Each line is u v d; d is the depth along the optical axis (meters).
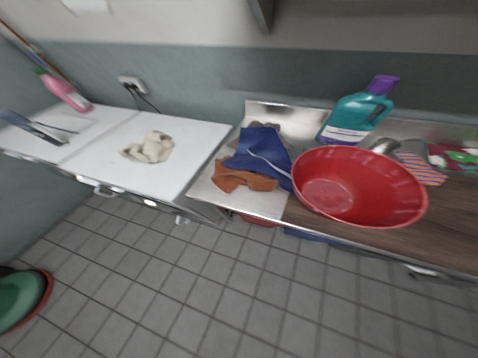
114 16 0.555
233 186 0.514
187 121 0.828
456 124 0.534
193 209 0.723
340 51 0.456
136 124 0.832
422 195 0.325
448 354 0.795
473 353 0.794
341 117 0.502
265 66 0.556
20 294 0.949
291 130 0.699
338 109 0.488
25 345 0.881
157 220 1.312
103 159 0.674
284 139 0.629
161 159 0.639
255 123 0.677
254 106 0.710
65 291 1.031
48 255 1.176
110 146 0.727
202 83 0.703
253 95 0.680
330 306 0.928
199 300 0.972
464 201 0.454
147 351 0.847
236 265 1.082
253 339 0.858
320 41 0.449
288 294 0.972
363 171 0.449
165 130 0.787
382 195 0.406
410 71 0.450
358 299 0.943
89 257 1.154
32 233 1.205
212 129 0.775
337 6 0.380
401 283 0.981
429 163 0.550
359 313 0.904
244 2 0.423
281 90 0.620
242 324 0.897
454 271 0.354
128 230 1.269
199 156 0.660
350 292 0.965
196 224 1.276
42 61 0.894
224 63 0.590
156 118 0.860
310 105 0.642
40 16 0.642
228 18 0.464
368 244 0.395
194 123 0.814
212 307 0.949
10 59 0.846
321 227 0.426
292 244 1.150
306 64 0.512
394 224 0.296
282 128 0.711
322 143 0.637
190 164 0.633
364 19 0.386
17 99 0.914
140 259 1.131
